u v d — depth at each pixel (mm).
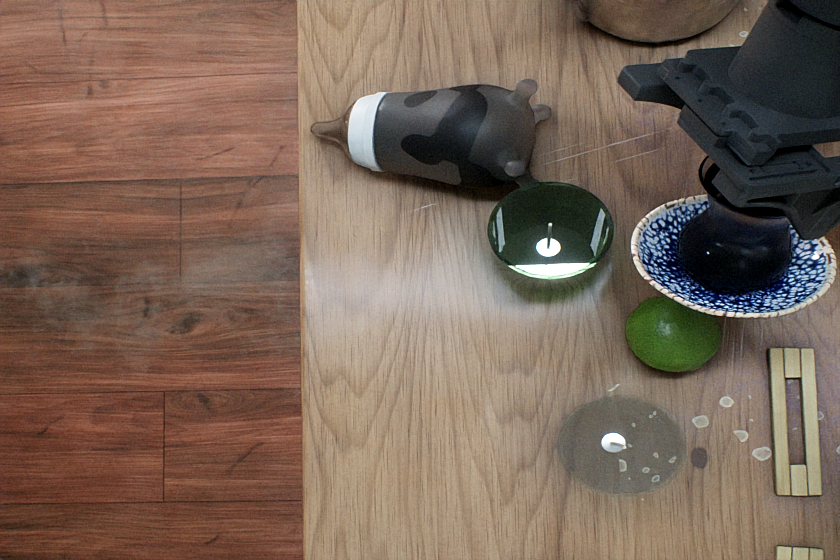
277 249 1769
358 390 824
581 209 803
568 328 819
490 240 747
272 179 1787
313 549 809
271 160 1792
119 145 1815
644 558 791
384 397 822
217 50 1828
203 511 1714
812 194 584
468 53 857
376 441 817
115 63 1837
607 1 790
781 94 535
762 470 794
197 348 1754
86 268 1787
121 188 1804
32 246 1800
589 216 807
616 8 793
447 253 835
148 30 1842
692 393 806
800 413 798
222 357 1749
